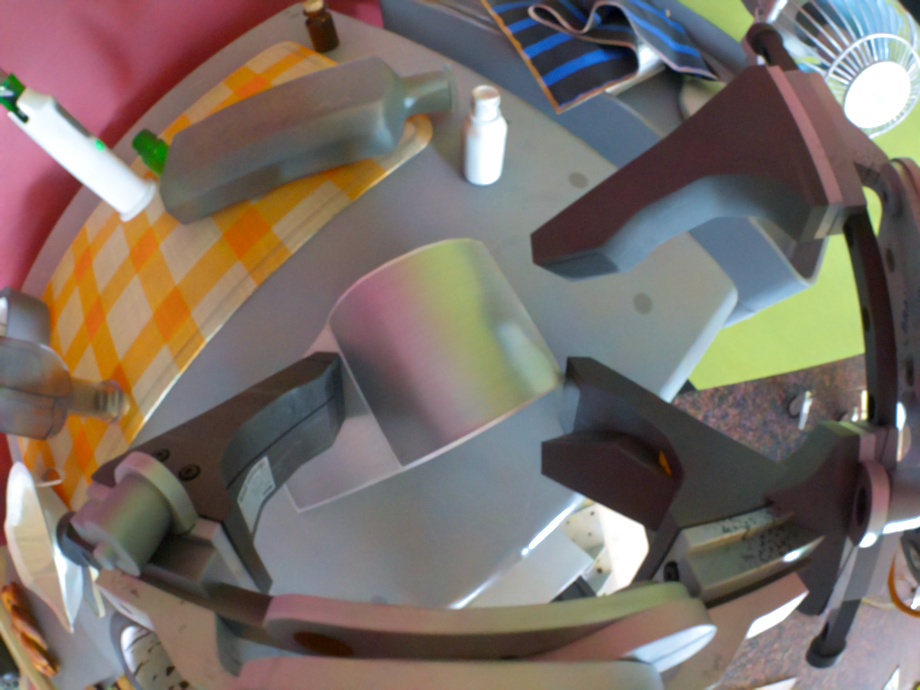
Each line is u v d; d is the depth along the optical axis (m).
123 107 0.248
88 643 0.185
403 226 0.183
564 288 0.175
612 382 0.104
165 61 0.250
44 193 0.213
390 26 0.290
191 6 0.211
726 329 0.688
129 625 0.090
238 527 0.053
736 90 0.056
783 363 0.580
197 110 0.211
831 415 1.009
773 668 0.767
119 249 0.186
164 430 0.162
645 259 0.178
